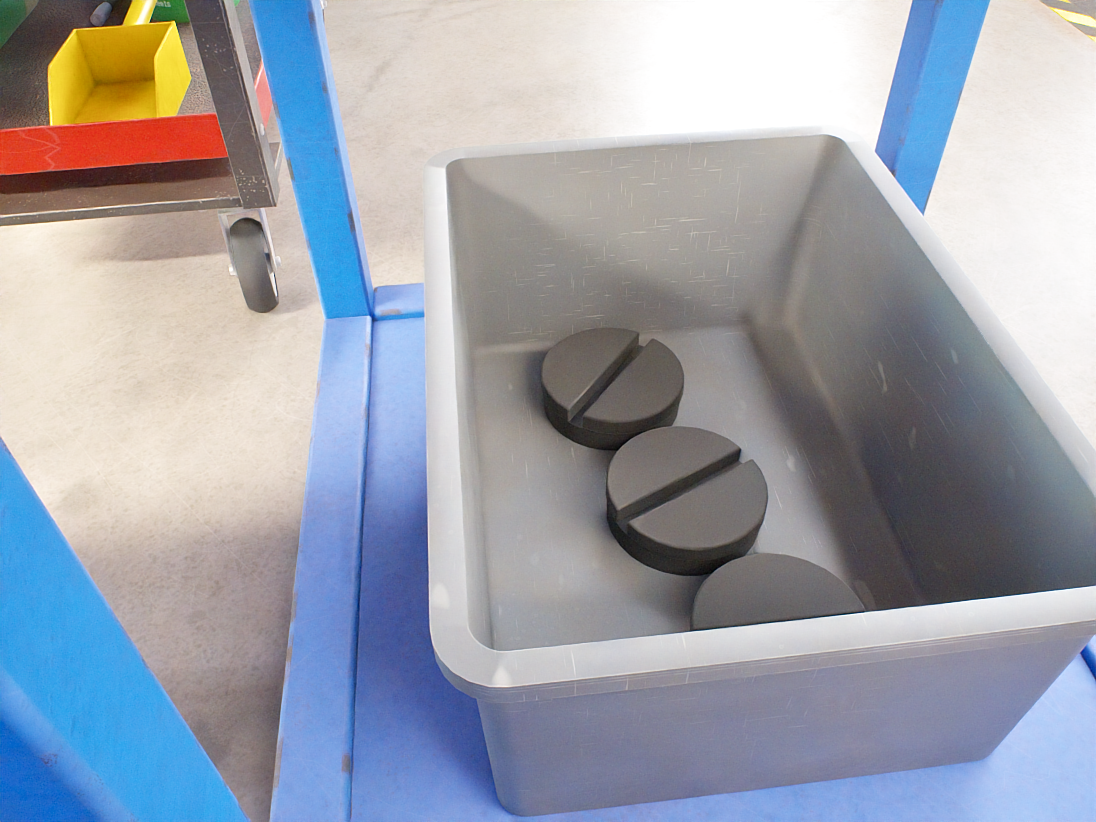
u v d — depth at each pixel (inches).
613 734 15.28
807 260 26.64
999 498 17.75
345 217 26.50
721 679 14.24
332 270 27.75
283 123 24.26
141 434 32.43
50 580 6.92
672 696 14.48
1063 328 35.81
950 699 15.83
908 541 21.75
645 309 27.49
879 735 16.64
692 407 25.92
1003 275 38.41
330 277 27.92
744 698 14.83
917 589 21.27
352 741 19.00
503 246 25.41
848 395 24.69
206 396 33.81
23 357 35.65
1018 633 13.24
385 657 20.49
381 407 26.38
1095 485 15.09
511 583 21.70
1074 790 17.97
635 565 22.01
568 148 23.67
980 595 18.68
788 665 13.12
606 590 21.51
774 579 20.19
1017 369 17.21
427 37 57.79
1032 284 37.93
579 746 15.48
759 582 20.14
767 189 25.05
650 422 24.18
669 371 25.23
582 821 17.78
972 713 16.40
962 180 44.07
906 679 15.02
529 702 14.09
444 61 55.05
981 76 52.52
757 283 27.26
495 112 50.01
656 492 22.18
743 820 17.73
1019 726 18.99
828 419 25.48
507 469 24.34
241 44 29.94
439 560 14.24
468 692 13.01
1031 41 56.14
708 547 20.88
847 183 23.75
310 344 35.88
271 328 36.66
